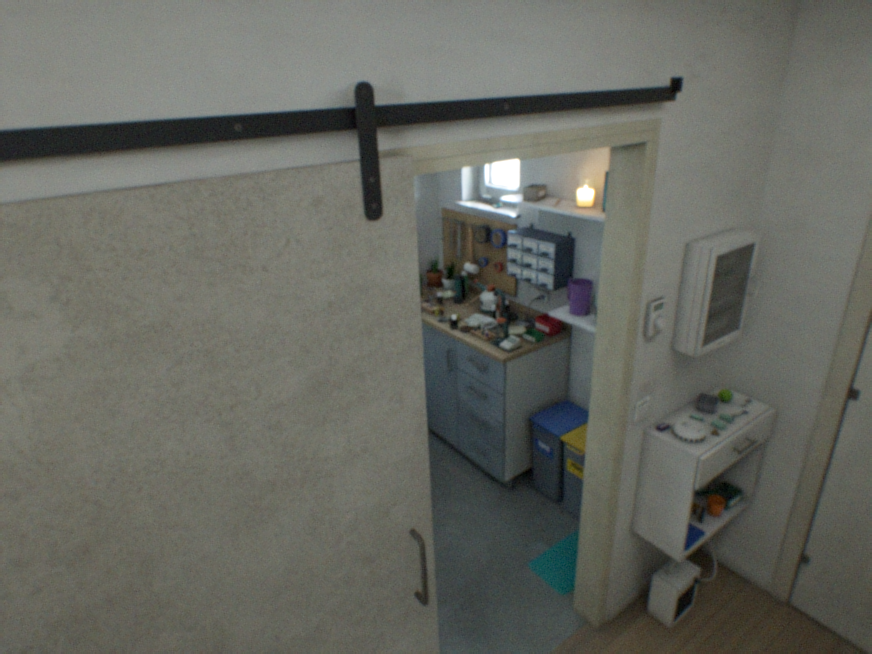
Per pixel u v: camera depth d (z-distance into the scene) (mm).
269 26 935
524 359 2947
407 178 1115
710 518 2317
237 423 1059
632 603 2508
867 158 1821
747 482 2371
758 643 2308
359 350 1172
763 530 2475
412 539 1449
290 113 957
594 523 2219
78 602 983
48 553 929
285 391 1098
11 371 821
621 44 1430
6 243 772
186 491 1040
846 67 1804
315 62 997
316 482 1211
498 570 2708
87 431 907
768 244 2142
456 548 2847
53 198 795
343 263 1088
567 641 2352
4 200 801
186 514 1054
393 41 1070
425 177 3720
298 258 1030
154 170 900
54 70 790
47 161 816
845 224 1919
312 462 1188
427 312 3460
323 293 1082
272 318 1036
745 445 2125
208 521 1085
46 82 789
